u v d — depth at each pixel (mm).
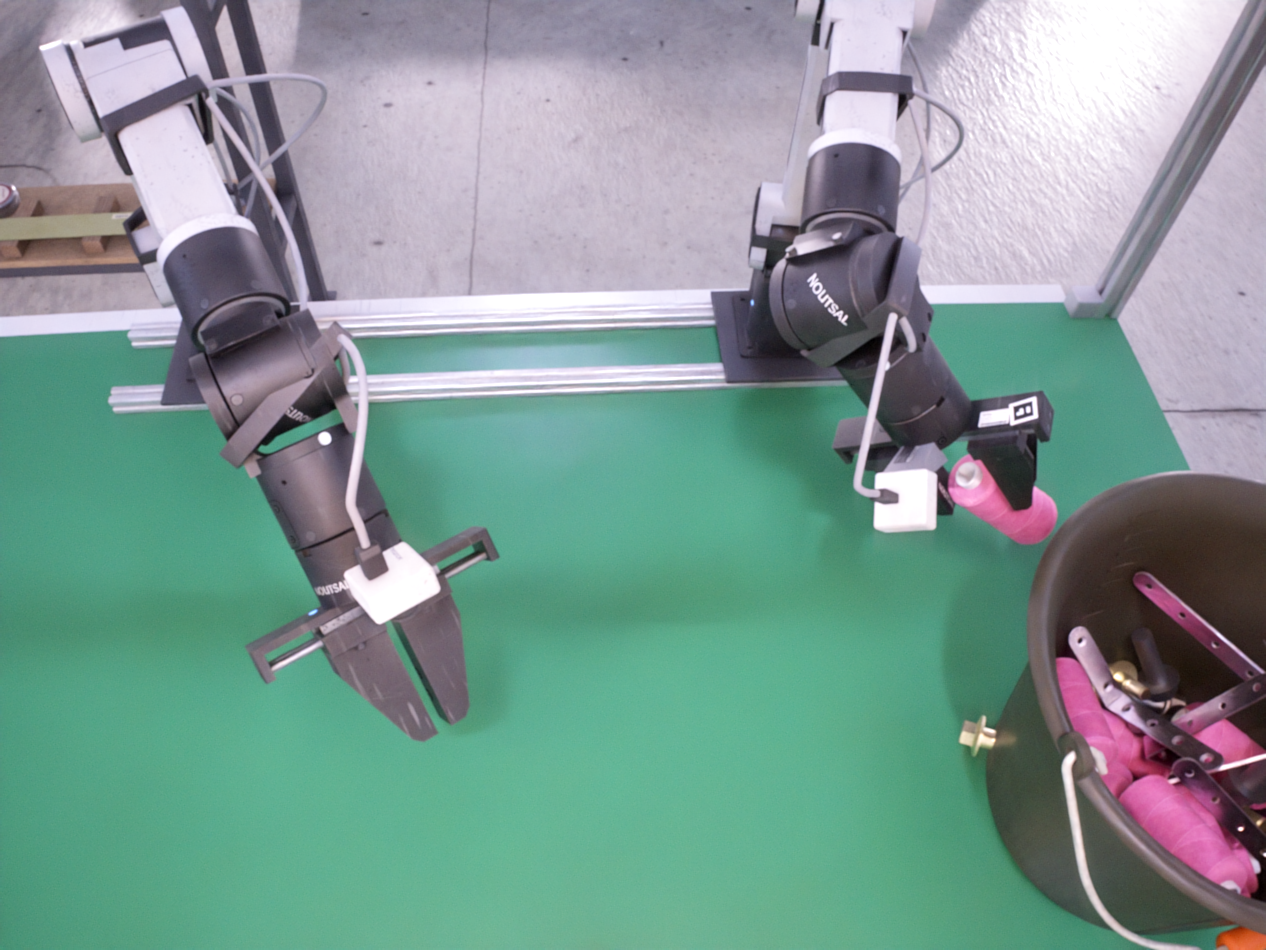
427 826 744
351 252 2179
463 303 1063
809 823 758
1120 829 527
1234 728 720
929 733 804
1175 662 792
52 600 836
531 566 878
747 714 807
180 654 814
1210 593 731
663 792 767
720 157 2430
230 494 907
